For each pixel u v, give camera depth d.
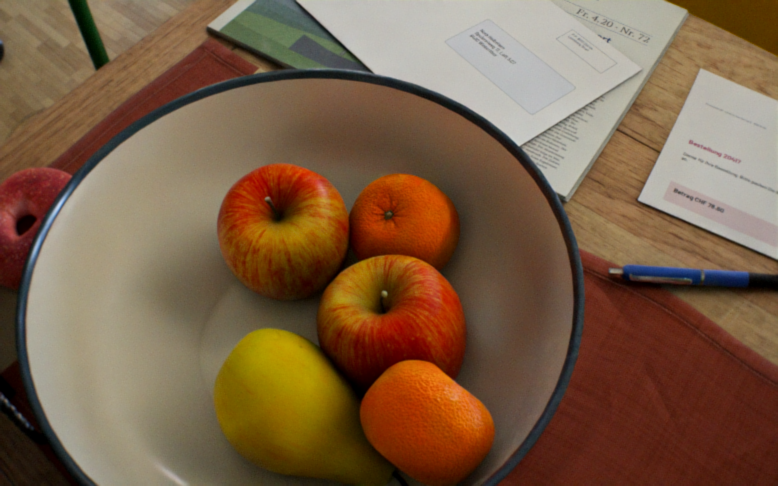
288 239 0.420
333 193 0.445
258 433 0.357
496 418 0.398
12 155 0.545
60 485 0.387
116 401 0.398
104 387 0.400
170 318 0.448
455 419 0.336
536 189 0.437
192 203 0.487
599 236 0.514
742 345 0.458
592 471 0.408
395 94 0.484
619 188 0.540
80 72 1.663
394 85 0.482
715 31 0.653
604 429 0.425
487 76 0.598
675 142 0.567
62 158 0.543
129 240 0.459
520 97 0.584
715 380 0.443
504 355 0.428
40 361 0.363
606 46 0.623
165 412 0.405
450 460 0.335
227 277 0.474
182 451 0.389
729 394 0.437
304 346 0.387
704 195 0.535
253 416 0.357
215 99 0.478
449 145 0.481
